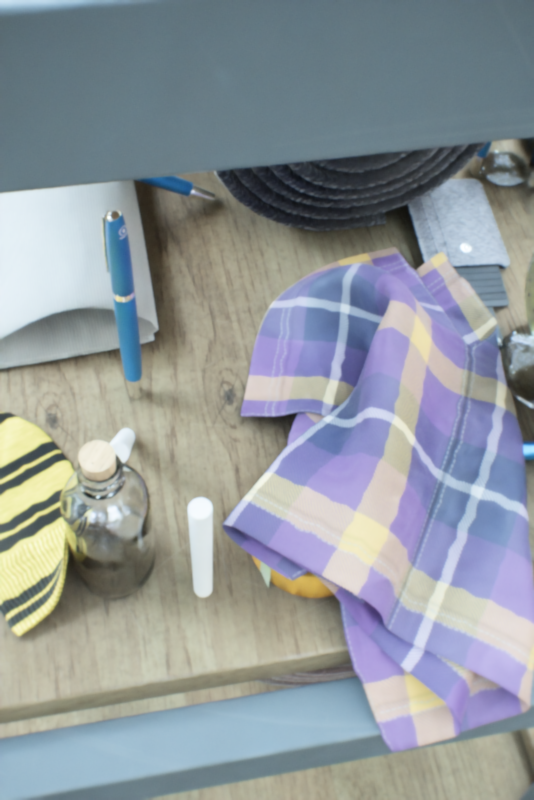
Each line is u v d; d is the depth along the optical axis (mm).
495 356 579
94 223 604
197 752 485
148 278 607
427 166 619
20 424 559
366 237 649
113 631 495
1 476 540
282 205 626
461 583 504
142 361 588
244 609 504
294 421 548
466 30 173
